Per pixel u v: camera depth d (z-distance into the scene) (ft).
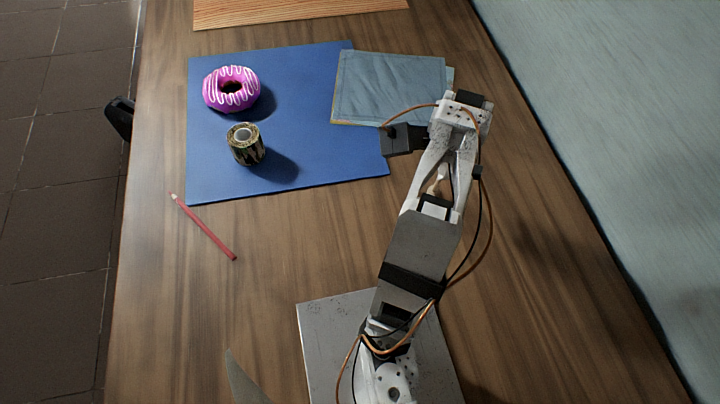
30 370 4.118
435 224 1.010
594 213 2.046
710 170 1.417
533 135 2.261
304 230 1.919
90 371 4.130
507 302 1.764
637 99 1.674
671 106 1.526
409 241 1.060
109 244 4.862
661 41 1.522
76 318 4.401
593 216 2.057
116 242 4.877
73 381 4.077
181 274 1.791
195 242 1.872
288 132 2.212
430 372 1.582
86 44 6.702
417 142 1.451
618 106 1.780
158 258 1.826
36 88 6.158
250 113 2.276
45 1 7.277
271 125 2.234
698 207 1.484
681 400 1.577
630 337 1.699
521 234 1.938
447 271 1.831
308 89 2.385
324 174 2.075
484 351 1.655
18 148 5.563
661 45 1.525
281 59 2.513
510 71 2.610
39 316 4.401
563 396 1.575
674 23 1.459
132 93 6.152
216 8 2.772
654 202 1.674
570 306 1.761
